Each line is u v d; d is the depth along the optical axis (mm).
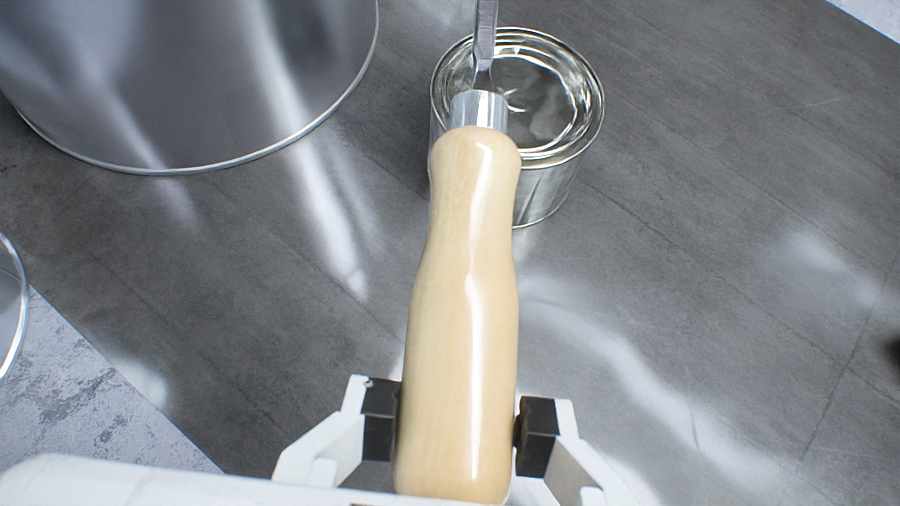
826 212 433
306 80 382
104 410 336
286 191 403
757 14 514
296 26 340
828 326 395
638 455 350
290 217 395
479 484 154
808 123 467
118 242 378
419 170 419
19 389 336
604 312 386
